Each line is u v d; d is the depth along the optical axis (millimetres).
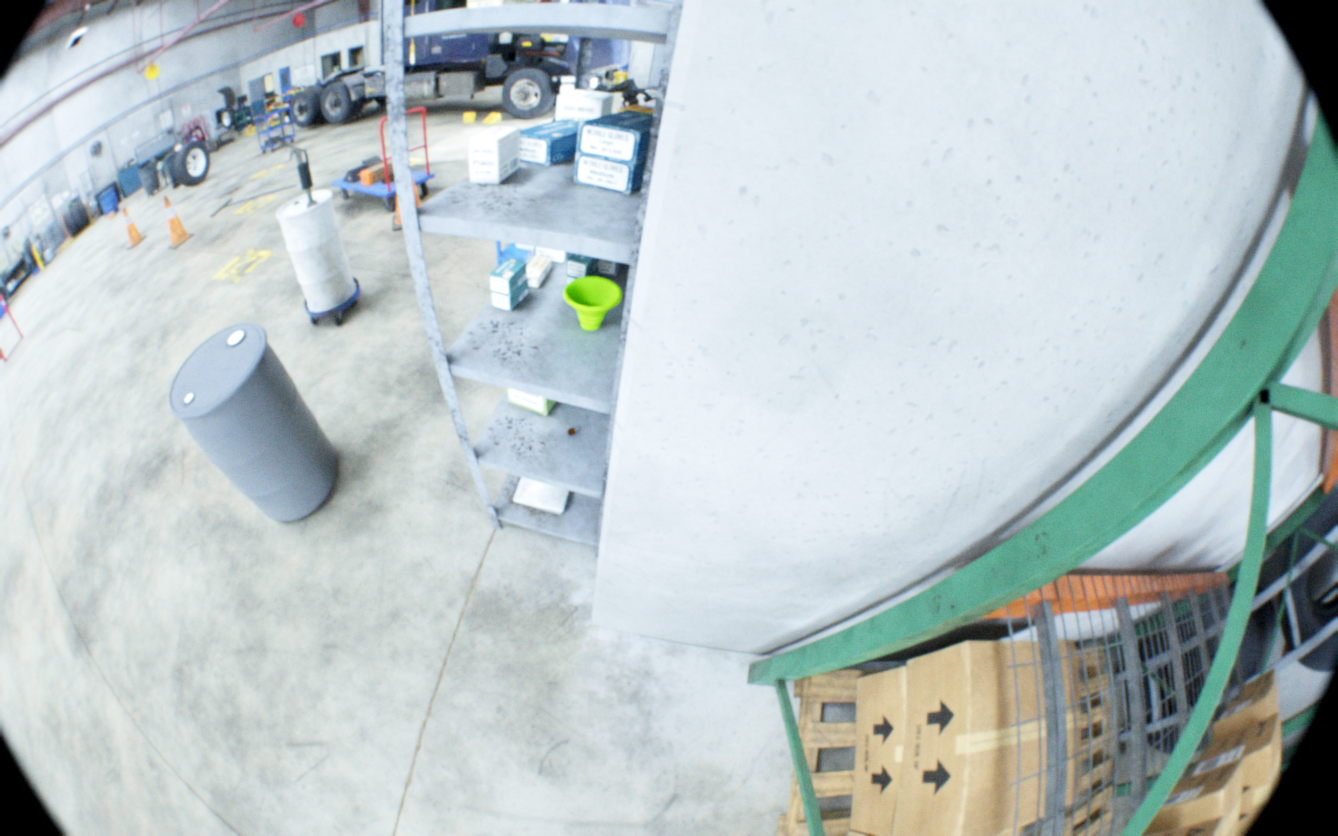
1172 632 392
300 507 1255
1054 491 416
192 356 875
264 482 1064
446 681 1083
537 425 1253
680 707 1166
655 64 10479
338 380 1820
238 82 8470
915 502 483
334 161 4334
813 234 270
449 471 1624
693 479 523
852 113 201
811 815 598
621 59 5826
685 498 561
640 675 1228
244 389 891
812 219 262
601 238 592
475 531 1476
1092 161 152
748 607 891
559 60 5995
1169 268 164
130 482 1021
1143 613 970
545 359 911
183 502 1124
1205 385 157
